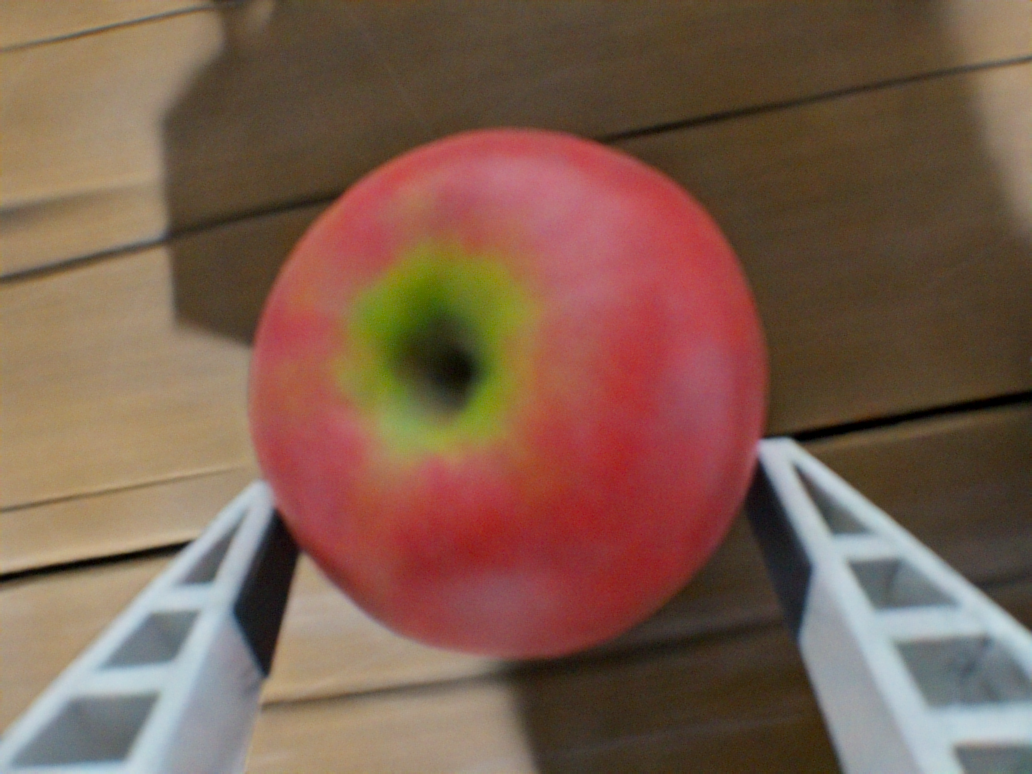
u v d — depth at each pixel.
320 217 0.141
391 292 0.081
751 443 0.084
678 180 0.138
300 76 0.142
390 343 0.082
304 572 0.141
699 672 0.136
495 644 0.082
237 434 0.142
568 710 0.138
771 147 0.137
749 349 0.081
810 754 0.135
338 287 0.082
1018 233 0.134
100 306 0.143
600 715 0.137
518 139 0.084
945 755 0.062
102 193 0.143
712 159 0.137
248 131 0.142
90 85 0.144
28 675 0.143
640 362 0.071
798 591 0.087
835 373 0.136
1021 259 0.134
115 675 0.079
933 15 0.135
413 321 0.082
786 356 0.136
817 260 0.136
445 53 0.140
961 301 0.135
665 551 0.078
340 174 0.141
